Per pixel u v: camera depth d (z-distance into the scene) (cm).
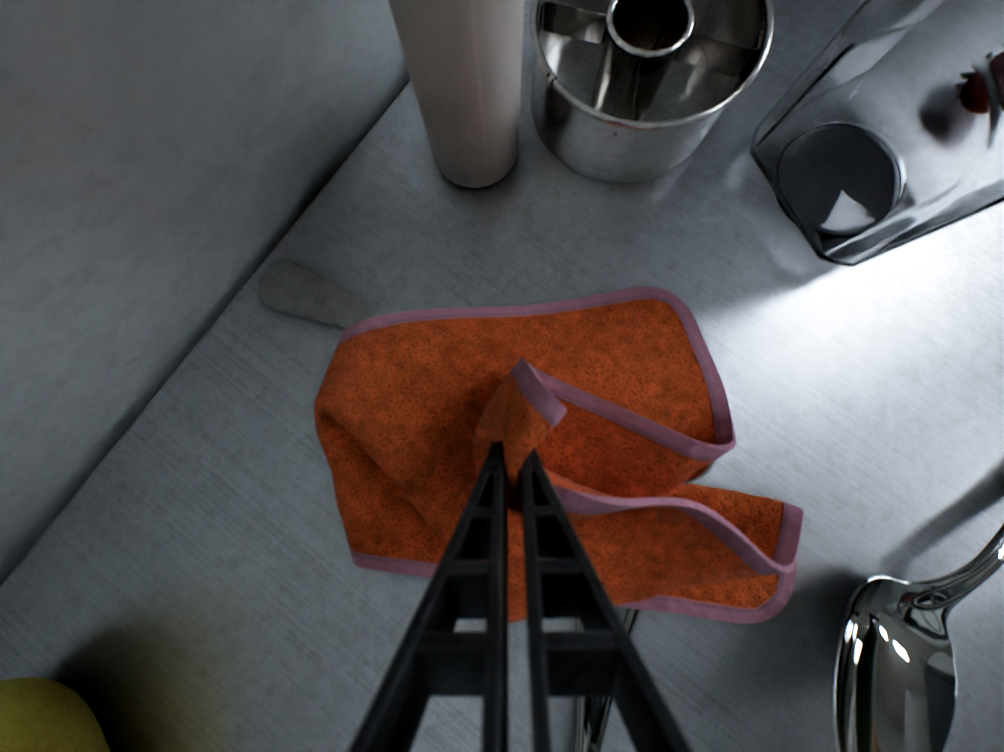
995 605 16.0
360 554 16.8
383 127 19.3
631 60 15.5
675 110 18.7
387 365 15.6
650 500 12.3
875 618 15.9
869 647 15.4
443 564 9.0
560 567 8.7
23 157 10.8
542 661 7.2
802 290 17.6
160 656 17.2
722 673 16.2
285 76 15.3
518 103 15.4
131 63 11.4
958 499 16.4
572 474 15.6
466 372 15.6
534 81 17.2
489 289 18.2
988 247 17.4
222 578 17.4
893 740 13.8
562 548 9.8
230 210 16.9
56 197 11.9
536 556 9.0
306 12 14.5
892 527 16.4
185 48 12.2
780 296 17.6
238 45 13.4
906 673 15.2
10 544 18.2
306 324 18.4
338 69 17.0
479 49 11.7
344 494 16.7
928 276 17.4
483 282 18.3
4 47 9.4
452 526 15.6
